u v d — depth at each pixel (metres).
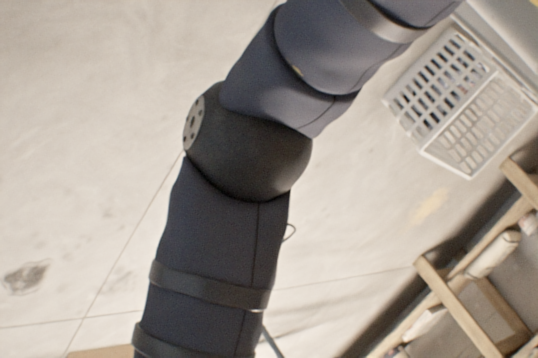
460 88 2.718
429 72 2.426
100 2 1.458
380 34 0.350
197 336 0.439
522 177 3.613
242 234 0.462
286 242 2.901
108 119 1.757
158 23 1.606
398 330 4.233
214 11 1.681
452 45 2.313
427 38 2.320
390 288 4.240
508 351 3.811
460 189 3.626
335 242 3.195
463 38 2.375
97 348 2.675
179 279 0.445
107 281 2.342
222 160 0.451
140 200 2.102
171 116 1.892
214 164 0.455
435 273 3.993
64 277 2.175
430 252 4.155
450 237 4.164
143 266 2.402
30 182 1.757
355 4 0.342
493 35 1.597
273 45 0.405
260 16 1.787
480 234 4.434
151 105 1.812
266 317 3.427
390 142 2.749
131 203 2.087
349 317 4.214
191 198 0.456
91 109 1.693
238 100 0.434
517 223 3.977
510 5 0.840
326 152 2.522
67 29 1.461
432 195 3.452
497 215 4.349
